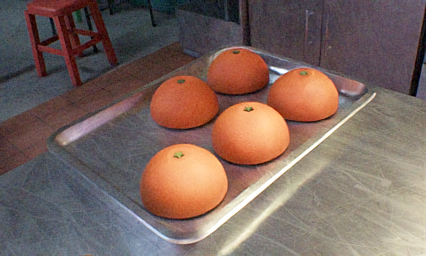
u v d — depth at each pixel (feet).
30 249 1.099
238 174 1.254
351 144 1.331
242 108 1.318
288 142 1.334
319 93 1.416
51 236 1.129
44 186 1.298
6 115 7.808
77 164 1.274
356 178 1.205
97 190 1.262
